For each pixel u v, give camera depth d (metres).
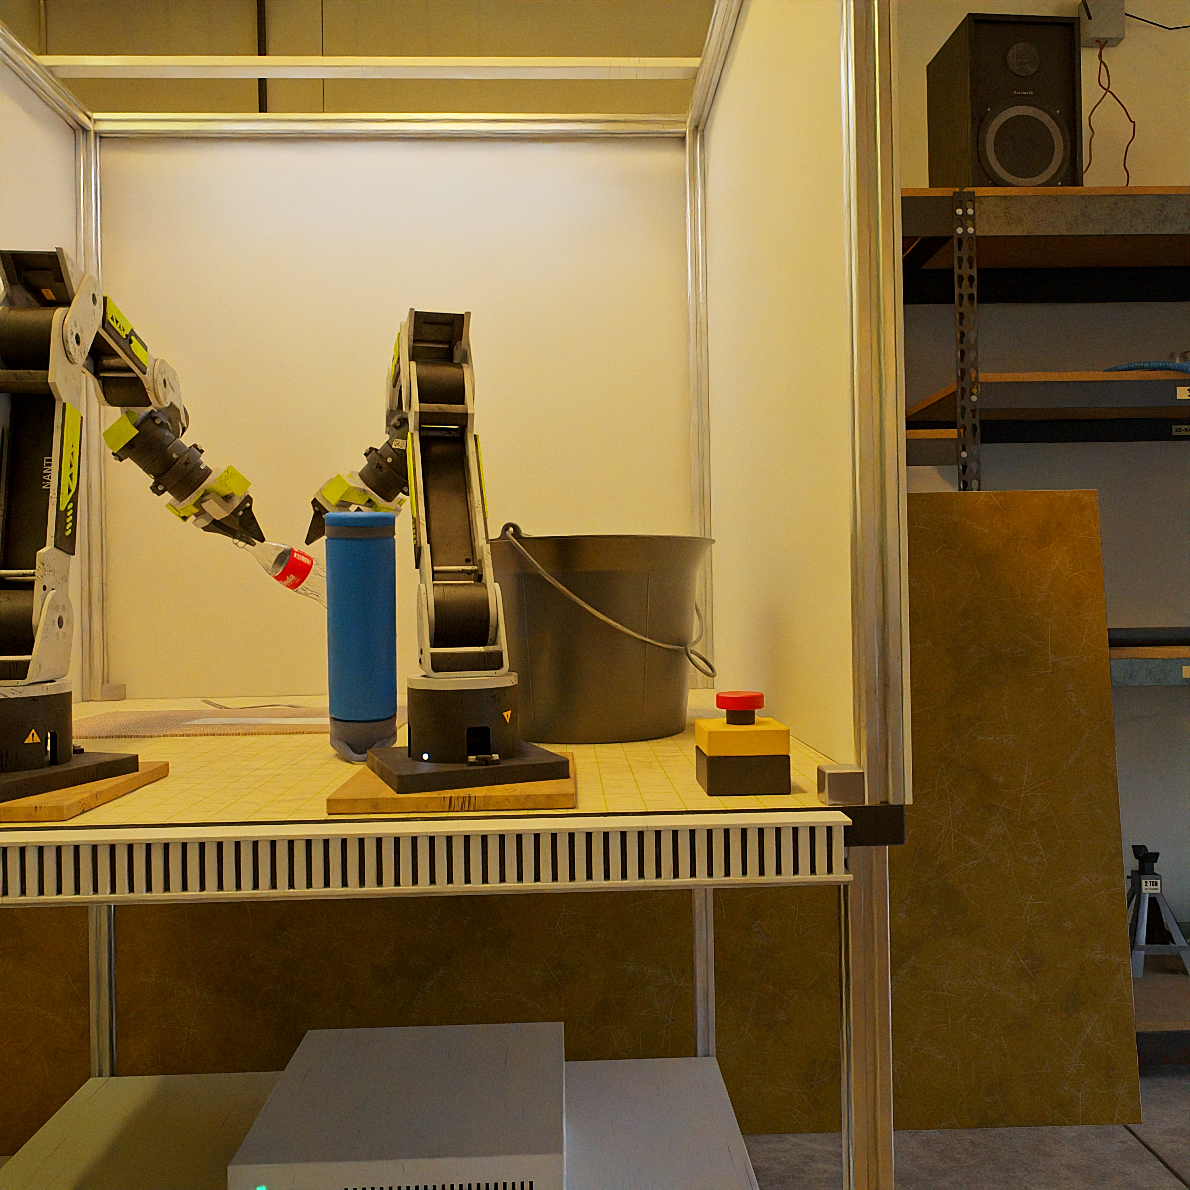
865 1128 0.737
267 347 1.663
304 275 1.666
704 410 1.659
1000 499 1.929
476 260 1.677
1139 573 2.487
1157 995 2.092
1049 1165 1.693
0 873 0.677
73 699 1.589
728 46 1.410
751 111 1.258
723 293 1.496
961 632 1.901
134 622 1.652
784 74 1.074
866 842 0.728
